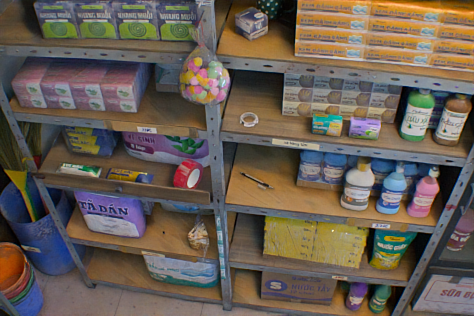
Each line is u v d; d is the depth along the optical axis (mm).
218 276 2575
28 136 2236
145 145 1996
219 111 1612
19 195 2626
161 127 1668
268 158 2065
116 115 1700
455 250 2116
